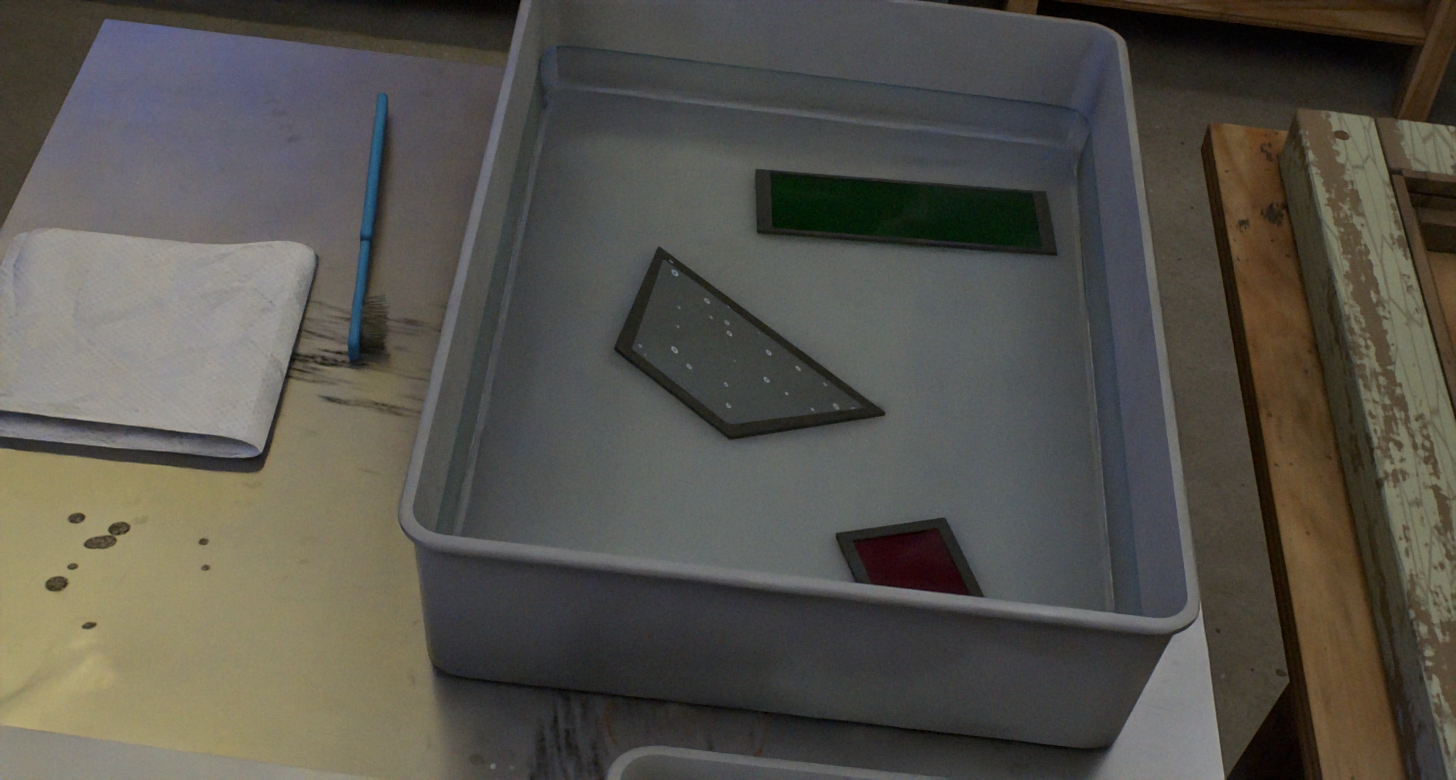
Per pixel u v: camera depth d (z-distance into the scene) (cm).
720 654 83.1
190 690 83.8
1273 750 115.3
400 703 84.4
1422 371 96.8
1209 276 241.6
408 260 103.8
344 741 82.8
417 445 82.6
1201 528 212.2
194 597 87.2
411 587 88.8
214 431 92.3
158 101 110.9
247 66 113.9
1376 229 104.3
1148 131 261.0
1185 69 271.7
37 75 246.4
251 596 87.5
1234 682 198.1
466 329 90.7
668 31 110.5
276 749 82.2
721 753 79.7
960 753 85.4
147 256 101.7
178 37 115.2
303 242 104.0
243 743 82.2
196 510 90.6
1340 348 99.0
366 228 103.3
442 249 104.6
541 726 84.2
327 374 97.5
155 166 107.0
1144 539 87.8
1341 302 100.0
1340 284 100.9
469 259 90.9
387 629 87.0
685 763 79.6
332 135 110.3
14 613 85.7
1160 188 252.7
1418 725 83.6
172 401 93.3
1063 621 79.7
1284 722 113.9
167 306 99.2
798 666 83.3
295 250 102.1
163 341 97.2
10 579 86.9
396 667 85.7
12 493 90.3
